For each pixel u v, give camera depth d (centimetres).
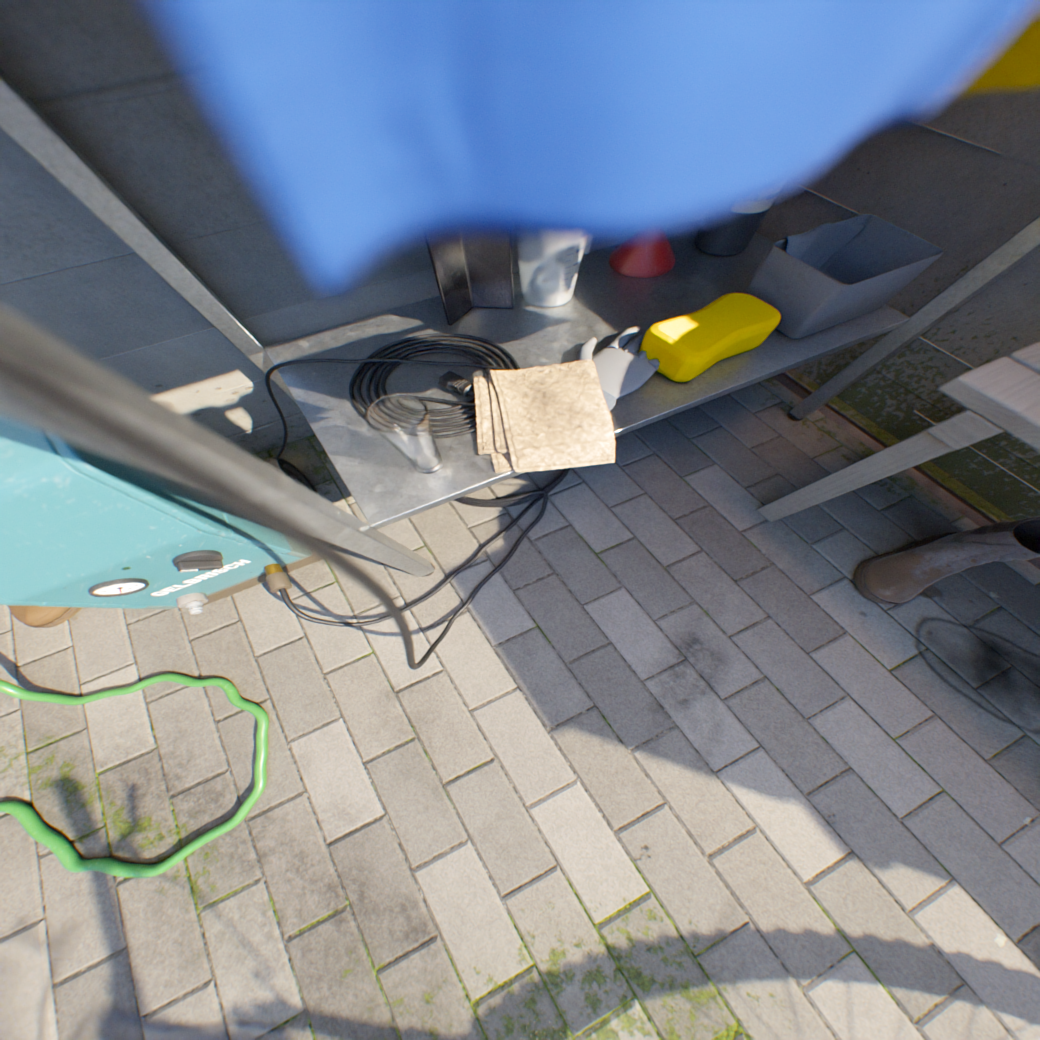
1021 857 52.8
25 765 59.8
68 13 30.3
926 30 8.5
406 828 55.4
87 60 32.5
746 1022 46.5
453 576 71.0
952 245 60.5
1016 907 50.6
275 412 77.0
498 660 65.4
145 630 68.5
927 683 62.5
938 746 58.7
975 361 66.3
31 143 32.7
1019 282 57.2
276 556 59.2
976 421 39.2
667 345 49.7
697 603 69.3
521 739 60.1
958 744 58.8
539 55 6.2
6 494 33.1
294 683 64.2
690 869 52.8
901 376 76.5
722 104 7.7
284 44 5.3
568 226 9.1
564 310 61.1
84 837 55.7
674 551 73.4
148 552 43.8
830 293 49.3
